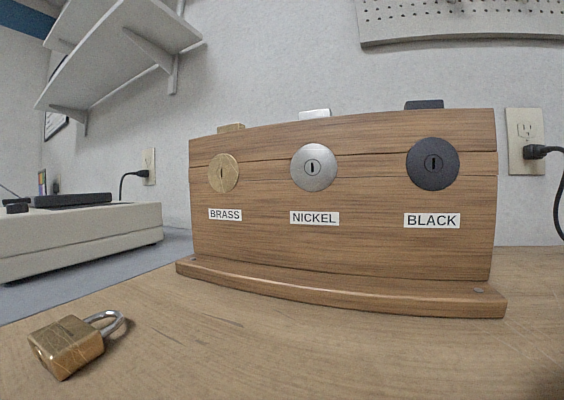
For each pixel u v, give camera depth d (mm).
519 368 71
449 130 150
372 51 330
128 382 84
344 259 193
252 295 193
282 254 218
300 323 148
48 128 1066
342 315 155
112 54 441
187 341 124
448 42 276
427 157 158
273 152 214
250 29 421
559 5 170
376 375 93
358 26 317
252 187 227
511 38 230
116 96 655
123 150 640
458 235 153
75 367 80
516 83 239
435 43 285
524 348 82
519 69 233
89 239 245
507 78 244
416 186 165
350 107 355
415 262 168
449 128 150
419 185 163
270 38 404
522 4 199
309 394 86
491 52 249
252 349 121
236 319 154
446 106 292
